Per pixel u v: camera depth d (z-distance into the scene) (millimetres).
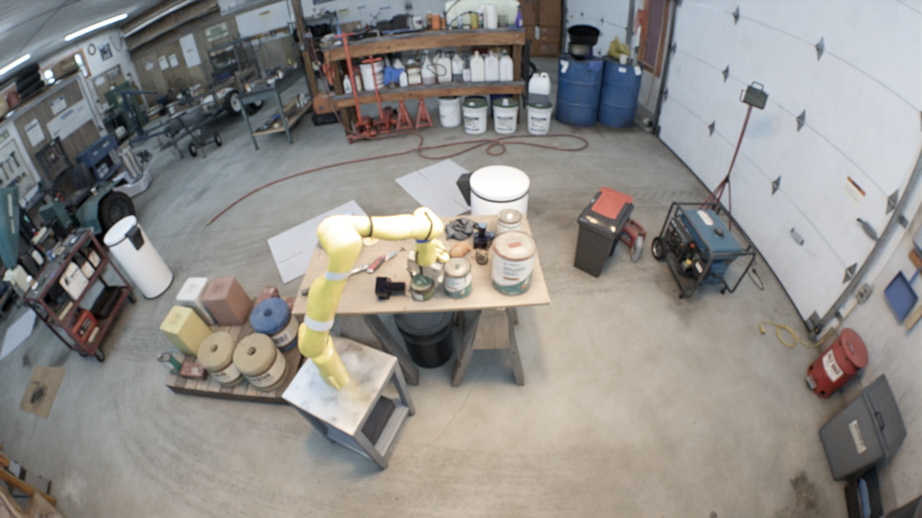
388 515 1340
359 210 3077
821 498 834
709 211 2025
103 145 4478
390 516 1337
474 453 1540
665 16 3063
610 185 3091
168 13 6291
